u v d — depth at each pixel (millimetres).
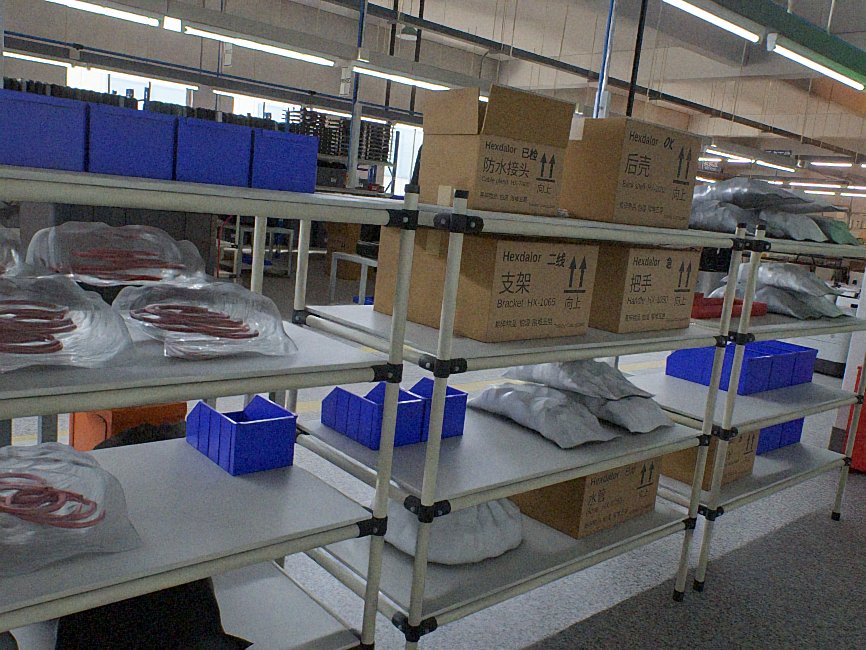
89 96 9582
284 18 13989
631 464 2295
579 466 1982
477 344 1734
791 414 2808
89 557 1249
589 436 2140
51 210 2155
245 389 1270
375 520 1531
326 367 1387
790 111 20597
